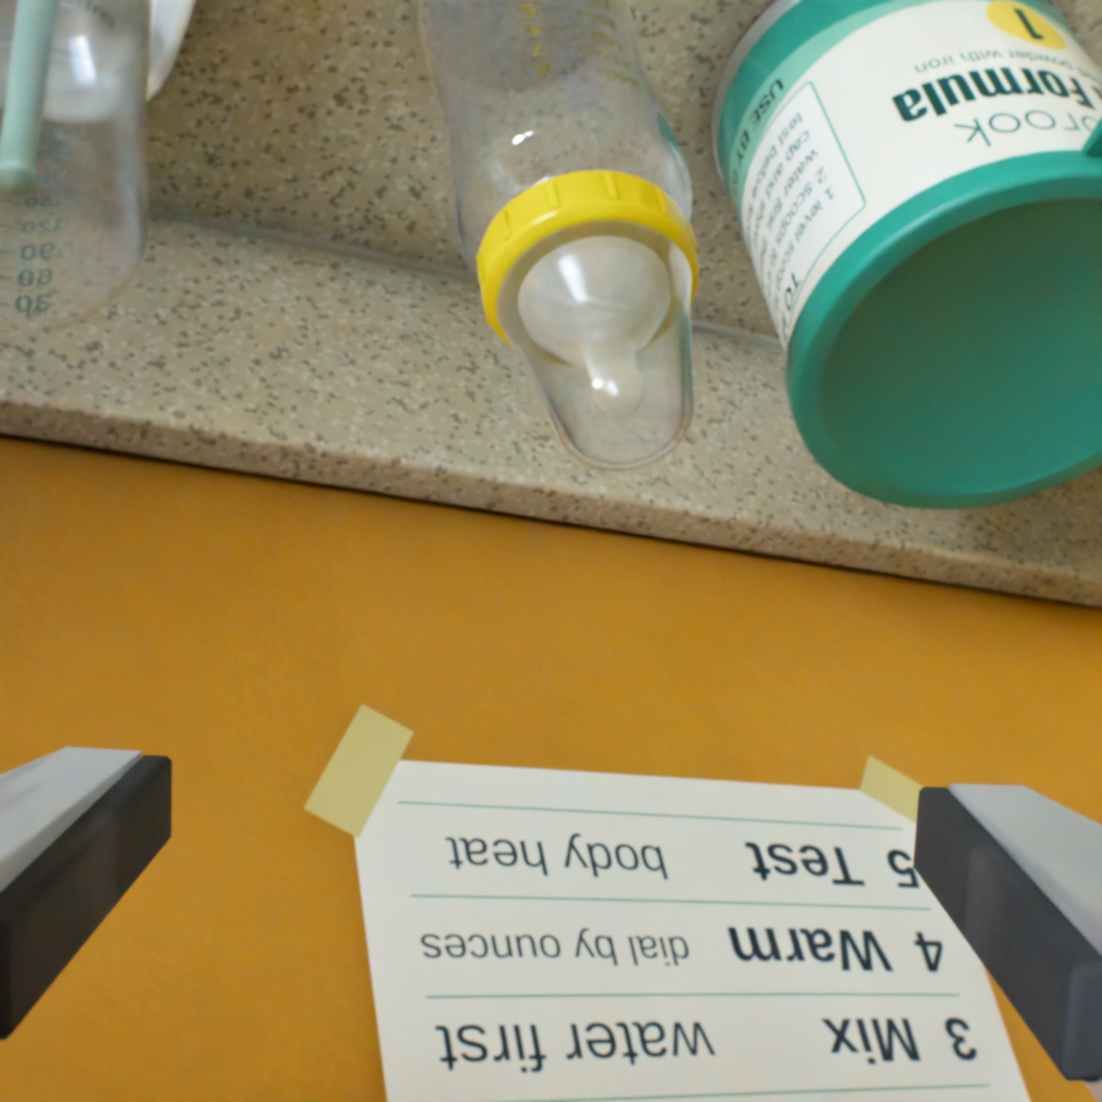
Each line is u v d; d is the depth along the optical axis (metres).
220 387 0.514
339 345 0.549
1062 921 0.075
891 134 0.468
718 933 0.468
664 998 0.445
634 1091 0.423
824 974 0.473
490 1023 0.421
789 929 0.479
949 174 0.449
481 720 0.494
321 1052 0.403
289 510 0.519
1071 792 0.579
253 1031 0.399
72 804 0.086
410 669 0.496
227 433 0.504
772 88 0.516
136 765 0.098
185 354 0.517
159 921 0.408
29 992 0.072
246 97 0.528
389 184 0.565
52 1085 0.369
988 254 0.454
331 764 0.456
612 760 0.504
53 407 0.483
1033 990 0.075
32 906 0.072
